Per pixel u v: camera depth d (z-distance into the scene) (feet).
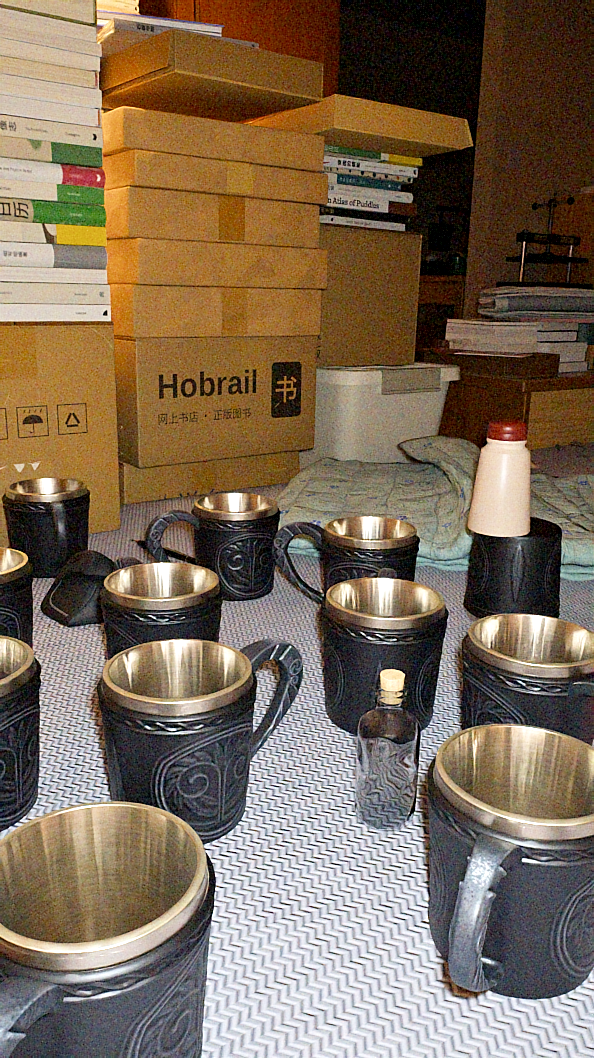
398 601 2.278
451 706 2.283
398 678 1.695
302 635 2.734
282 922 1.486
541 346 6.728
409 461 5.670
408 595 2.262
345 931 1.468
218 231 4.270
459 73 22.244
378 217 5.355
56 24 3.255
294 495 4.001
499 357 6.139
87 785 1.888
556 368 6.549
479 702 1.861
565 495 4.254
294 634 2.740
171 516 2.928
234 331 4.464
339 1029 1.275
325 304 5.349
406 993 1.345
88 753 2.018
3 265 3.355
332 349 5.460
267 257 4.465
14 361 3.408
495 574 2.761
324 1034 1.266
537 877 1.250
